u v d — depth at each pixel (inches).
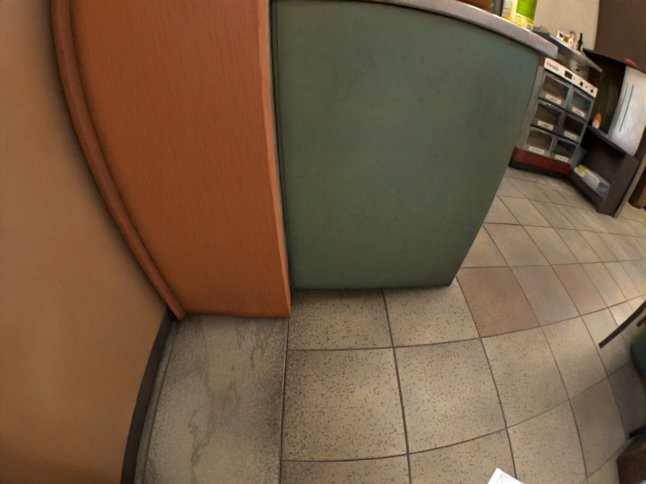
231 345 26.28
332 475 16.88
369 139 18.97
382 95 16.40
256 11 9.23
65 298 11.76
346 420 20.79
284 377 24.15
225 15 9.18
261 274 23.52
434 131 18.16
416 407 21.36
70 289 12.33
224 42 10.30
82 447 9.50
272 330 27.95
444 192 22.26
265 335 27.44
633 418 11.79
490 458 16.16
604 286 30.77
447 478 15.60
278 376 24.02
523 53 12.17
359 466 17.45
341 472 17.08
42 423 6.94
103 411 13.19
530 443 16.11
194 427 19.21
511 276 33.71
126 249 19.27
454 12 10.95
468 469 15.85
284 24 12.72
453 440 18.36
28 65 5.38
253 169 16.11
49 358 9.36
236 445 18.49
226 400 21.71
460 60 13.81
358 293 31.92
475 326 27.84
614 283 31.04
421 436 19.13
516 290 31.66
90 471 9.08
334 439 19.43
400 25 12.55
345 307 30.39
